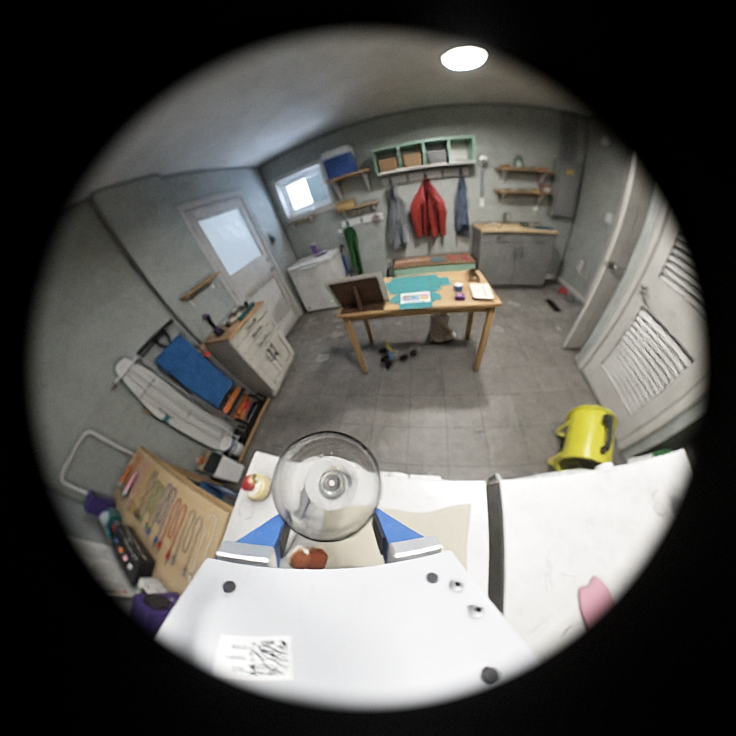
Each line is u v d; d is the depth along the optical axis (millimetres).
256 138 1134
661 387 522
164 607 215
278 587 55
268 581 57
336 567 312
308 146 1707
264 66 357
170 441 1201
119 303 832
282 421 1823
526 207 1786
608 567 142
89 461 579
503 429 1266
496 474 626
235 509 435
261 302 1758
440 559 74
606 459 611
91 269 597
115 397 822
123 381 877
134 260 850
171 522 498
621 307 807
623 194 766
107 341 773
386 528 110
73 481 442
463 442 1298
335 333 2612
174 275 1186
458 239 2399
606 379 1011
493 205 1915
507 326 1947
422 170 1807
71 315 521
